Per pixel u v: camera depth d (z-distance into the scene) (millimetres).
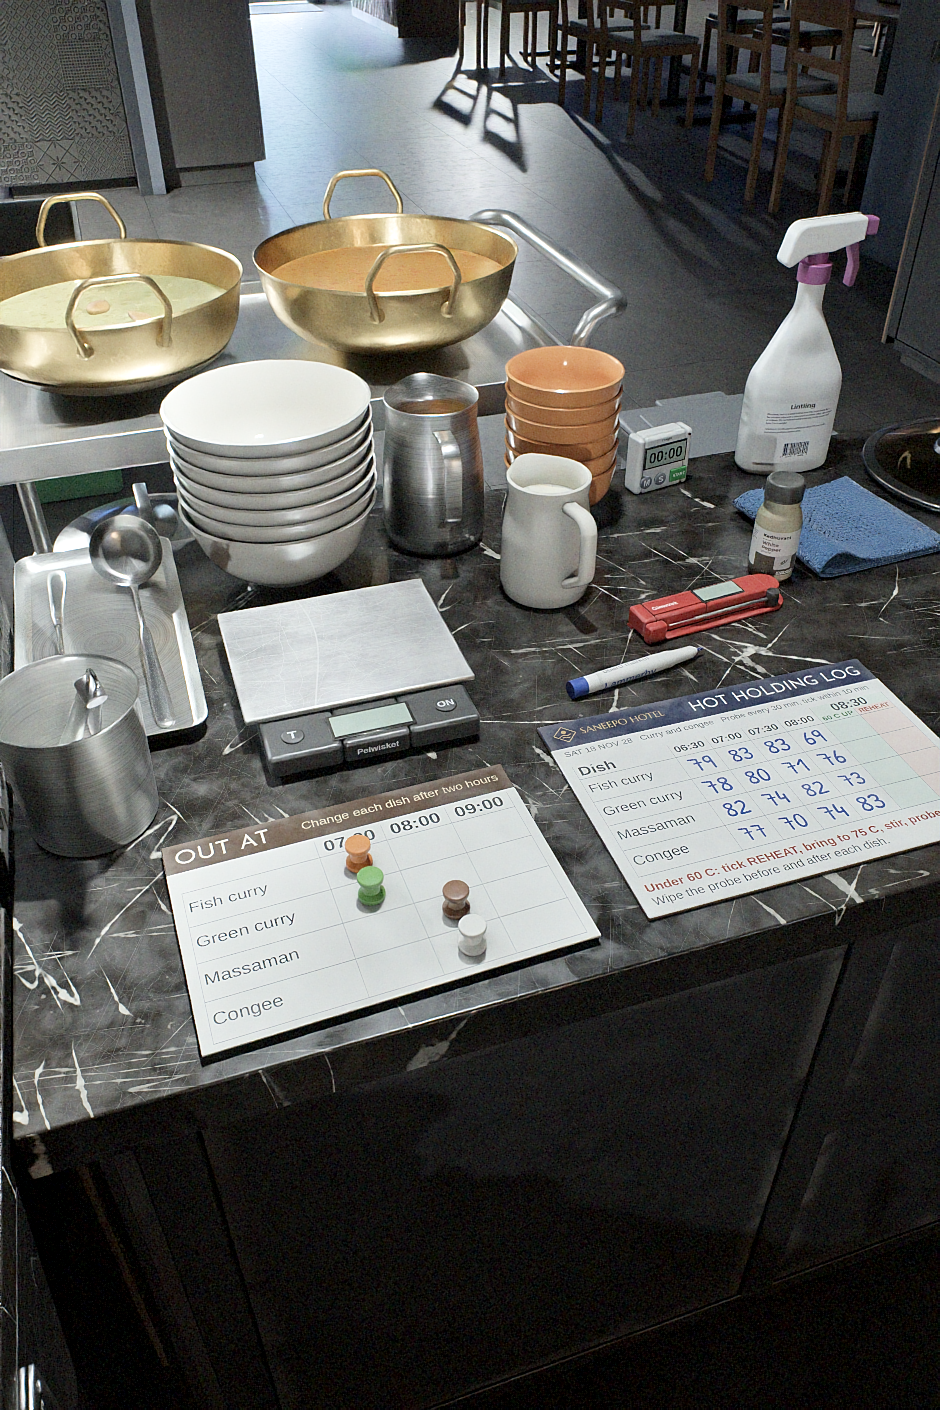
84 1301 850
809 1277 1236
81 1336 814
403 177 5564
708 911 739
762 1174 1036
